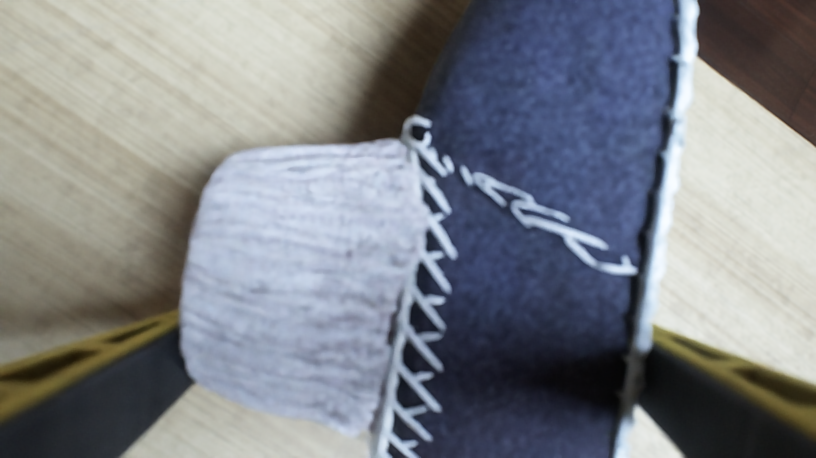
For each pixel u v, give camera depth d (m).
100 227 0.113
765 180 0.148
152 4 0.122
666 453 0.131
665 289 0.137
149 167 0.117
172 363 0.081
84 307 0.111
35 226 0.111
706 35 1.032
